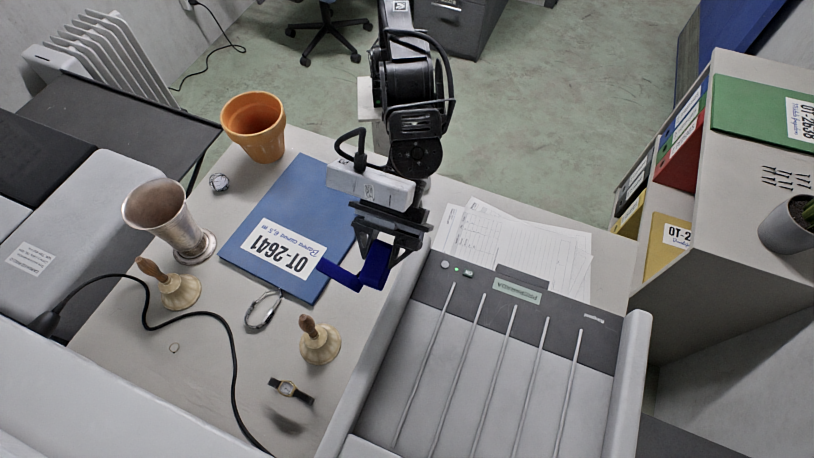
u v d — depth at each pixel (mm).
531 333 626
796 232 943
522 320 636
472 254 911
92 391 589
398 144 455
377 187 414
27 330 637
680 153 1447
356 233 549
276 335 831
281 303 863
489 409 576
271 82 2481
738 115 1222
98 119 1473
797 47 1547
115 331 837
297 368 800
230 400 773
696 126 1360
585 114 2337
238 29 2725
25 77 1780
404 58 503
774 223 983
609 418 563
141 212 808
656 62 2540
